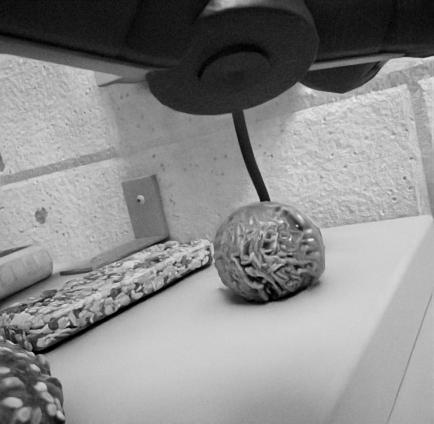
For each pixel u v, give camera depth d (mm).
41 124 451
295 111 349
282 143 355
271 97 54
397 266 199
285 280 185
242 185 376
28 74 446
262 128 360
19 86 453
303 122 345
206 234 399
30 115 455
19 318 194
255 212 192
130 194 415
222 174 381
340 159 339
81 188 447
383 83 318
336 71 74
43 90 442
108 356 175
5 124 471
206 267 274
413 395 203
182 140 393
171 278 248
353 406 126
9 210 495
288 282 188
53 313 195
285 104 348
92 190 442
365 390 136
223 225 202
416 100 313
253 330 167
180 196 402
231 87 50
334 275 206
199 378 141
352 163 336
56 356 187
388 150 324
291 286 189
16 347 131
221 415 119
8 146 476
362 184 336
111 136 419
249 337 162
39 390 115
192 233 405
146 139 404
